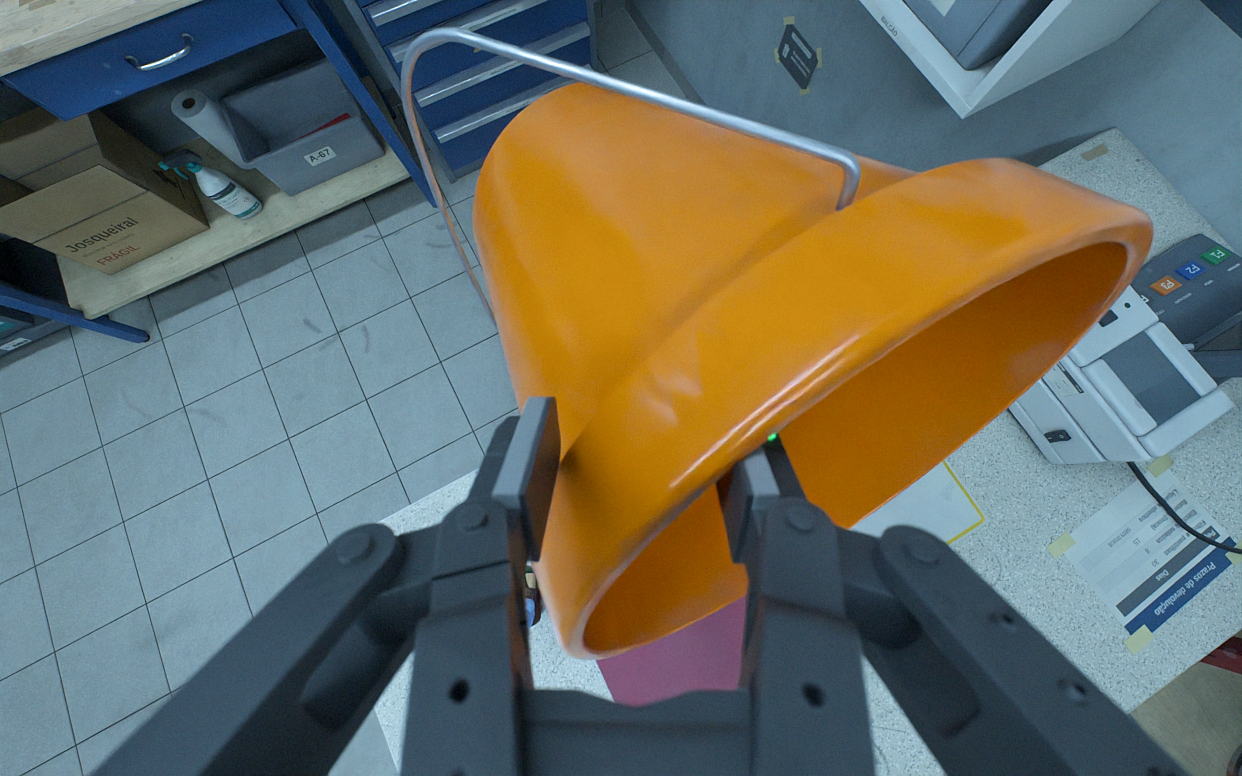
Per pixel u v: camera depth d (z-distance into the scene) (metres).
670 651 0.557
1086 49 0.662
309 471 1.540
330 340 1.650
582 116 0.223
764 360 0.091
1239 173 0.654
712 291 0.117
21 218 1.215
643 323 0.127
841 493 0.297
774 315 0.094
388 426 1.576
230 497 1.519
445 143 1.607
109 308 1.462
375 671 0.075
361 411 1.589
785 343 0.090
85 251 1.378
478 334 1.657
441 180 1.809
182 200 1.456
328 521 1.501
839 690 0.051
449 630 0.057
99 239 1.370
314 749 0.064
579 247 0.164
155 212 1.387
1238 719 0.891
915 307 0.084
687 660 0.555
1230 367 0.515
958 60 0.659
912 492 0.604
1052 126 0.825
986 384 0.233
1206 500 0.603
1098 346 0.511
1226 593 0.576
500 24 1.340
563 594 0.123
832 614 0.063
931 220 0.095
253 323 1.665
